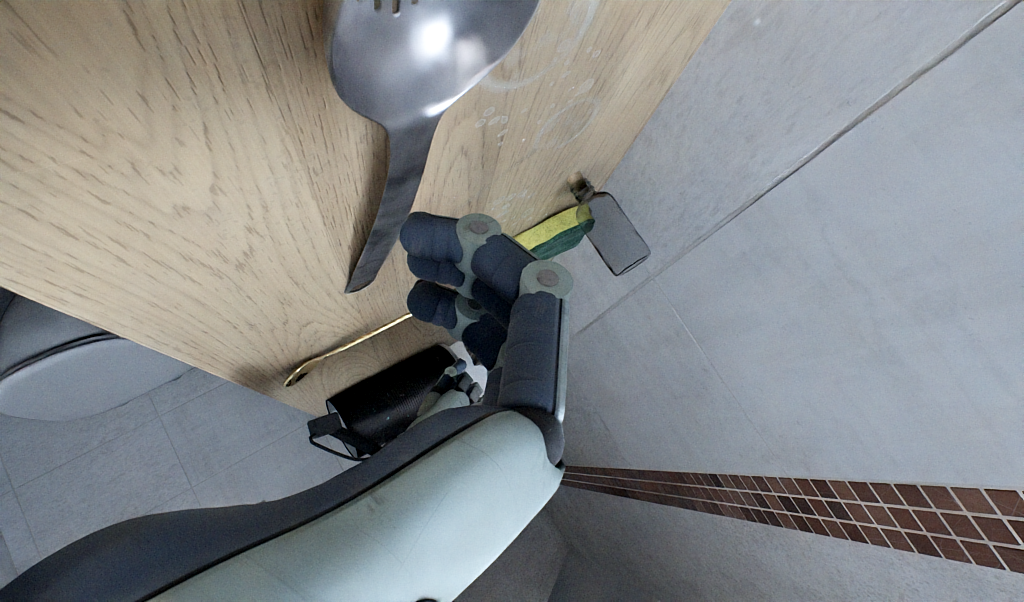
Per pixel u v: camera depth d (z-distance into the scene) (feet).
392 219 0.909
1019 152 0.796
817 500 1.627
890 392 1.203
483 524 0.260
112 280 0.770
